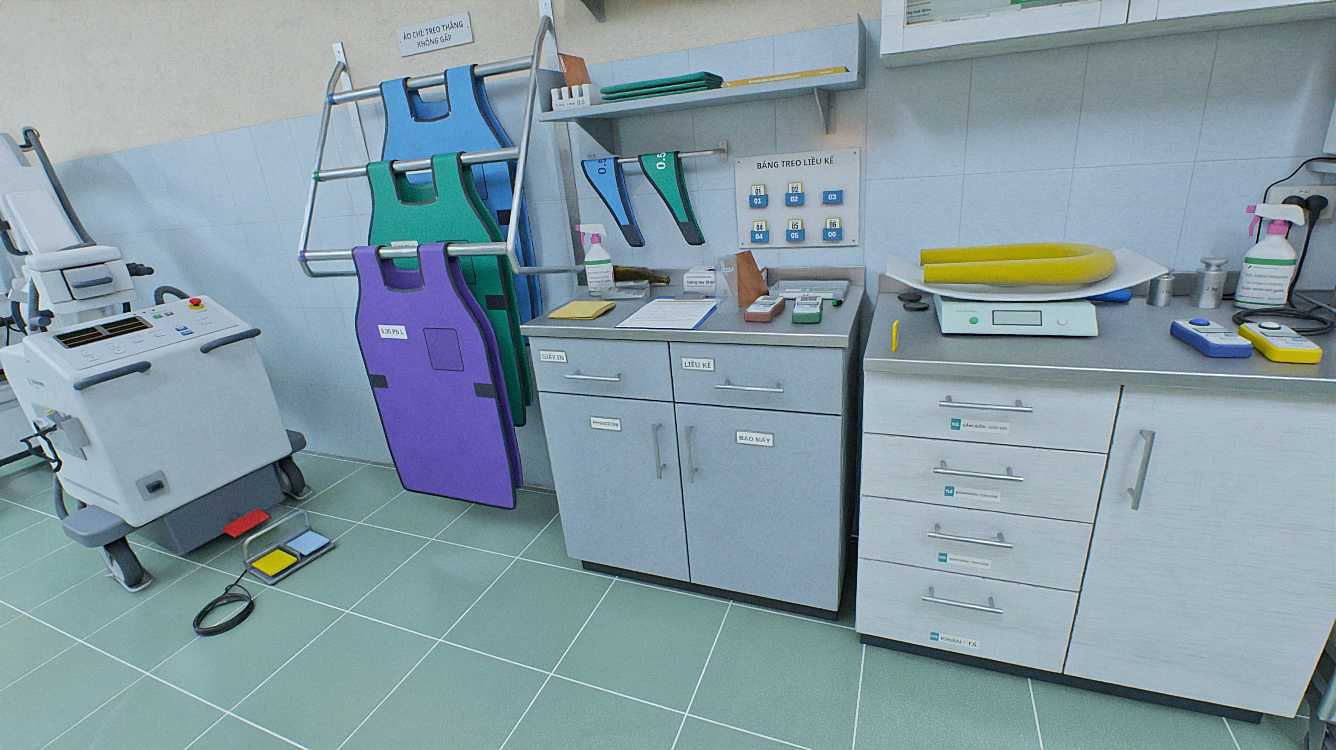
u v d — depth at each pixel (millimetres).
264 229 2619
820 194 1671
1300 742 1220
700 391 1508
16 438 2891
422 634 1777
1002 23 1150
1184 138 1332
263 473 2356
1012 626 1335
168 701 1605
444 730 1458
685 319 1532
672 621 1741
